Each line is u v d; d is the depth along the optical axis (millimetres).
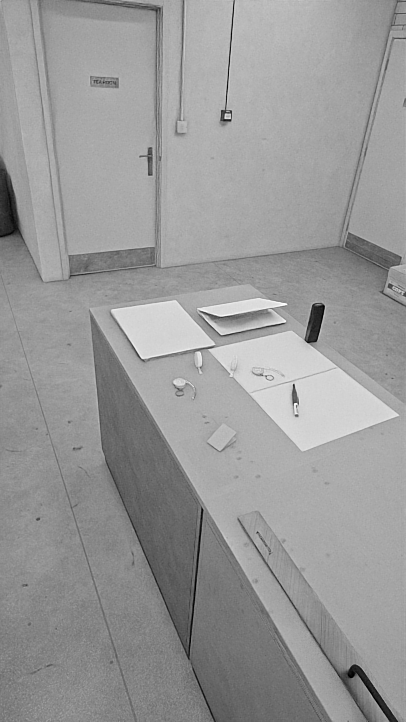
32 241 4097
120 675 1508
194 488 1100
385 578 937
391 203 4595
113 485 2166
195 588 1286
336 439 1279
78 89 3377
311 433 1292
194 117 3817
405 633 847
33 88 3200
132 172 3879
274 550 966
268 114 4104
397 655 814
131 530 1969
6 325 3318
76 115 3461
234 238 4644
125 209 4022
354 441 1278
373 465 1205
